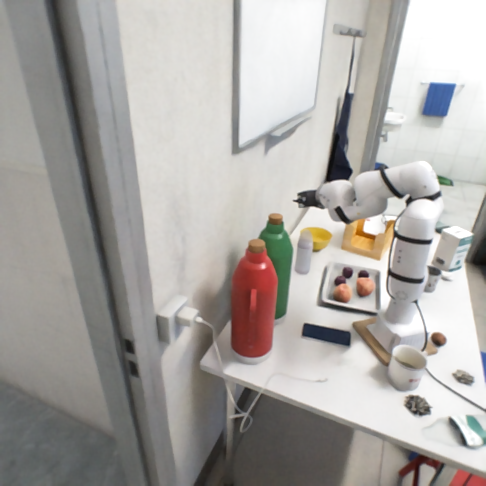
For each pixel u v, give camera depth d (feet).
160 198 2.447
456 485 3.503
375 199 3.226
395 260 3.045
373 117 9.326
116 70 1.788
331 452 5.257
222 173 3.241
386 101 9.495
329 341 3.778
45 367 5.167
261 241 3.083
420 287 3.049
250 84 3.269
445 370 3.517
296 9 3.919
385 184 3.130
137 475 3.525
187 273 3.055
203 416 4.235
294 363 3.549
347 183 3.437
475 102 14.470
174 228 2.700
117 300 2.348
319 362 3.568
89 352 4.445
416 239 2.846
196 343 3.564
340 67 6.952
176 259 2.831
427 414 3.068
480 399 3.237
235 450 5.249
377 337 3.779
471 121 14.807
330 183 3.515
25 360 5.343
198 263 3.205
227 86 2.961
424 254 2.891
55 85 1.697
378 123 9.590
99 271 2.210
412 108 15.446
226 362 3.540
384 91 9.201
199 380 3.861
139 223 2.233
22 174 3.422
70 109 1.752
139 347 2.552
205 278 3.414
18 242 3.981
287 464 5.093
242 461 5.114
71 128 1.781
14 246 4.052
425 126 15.551
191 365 3.572
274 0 3.336
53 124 1.876
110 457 5.118
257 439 5.402
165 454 3.380
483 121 14.644
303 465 5.086
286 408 5.872
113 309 2.402
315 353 3.670
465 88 14.398
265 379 3.373
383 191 3.166
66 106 1.728
